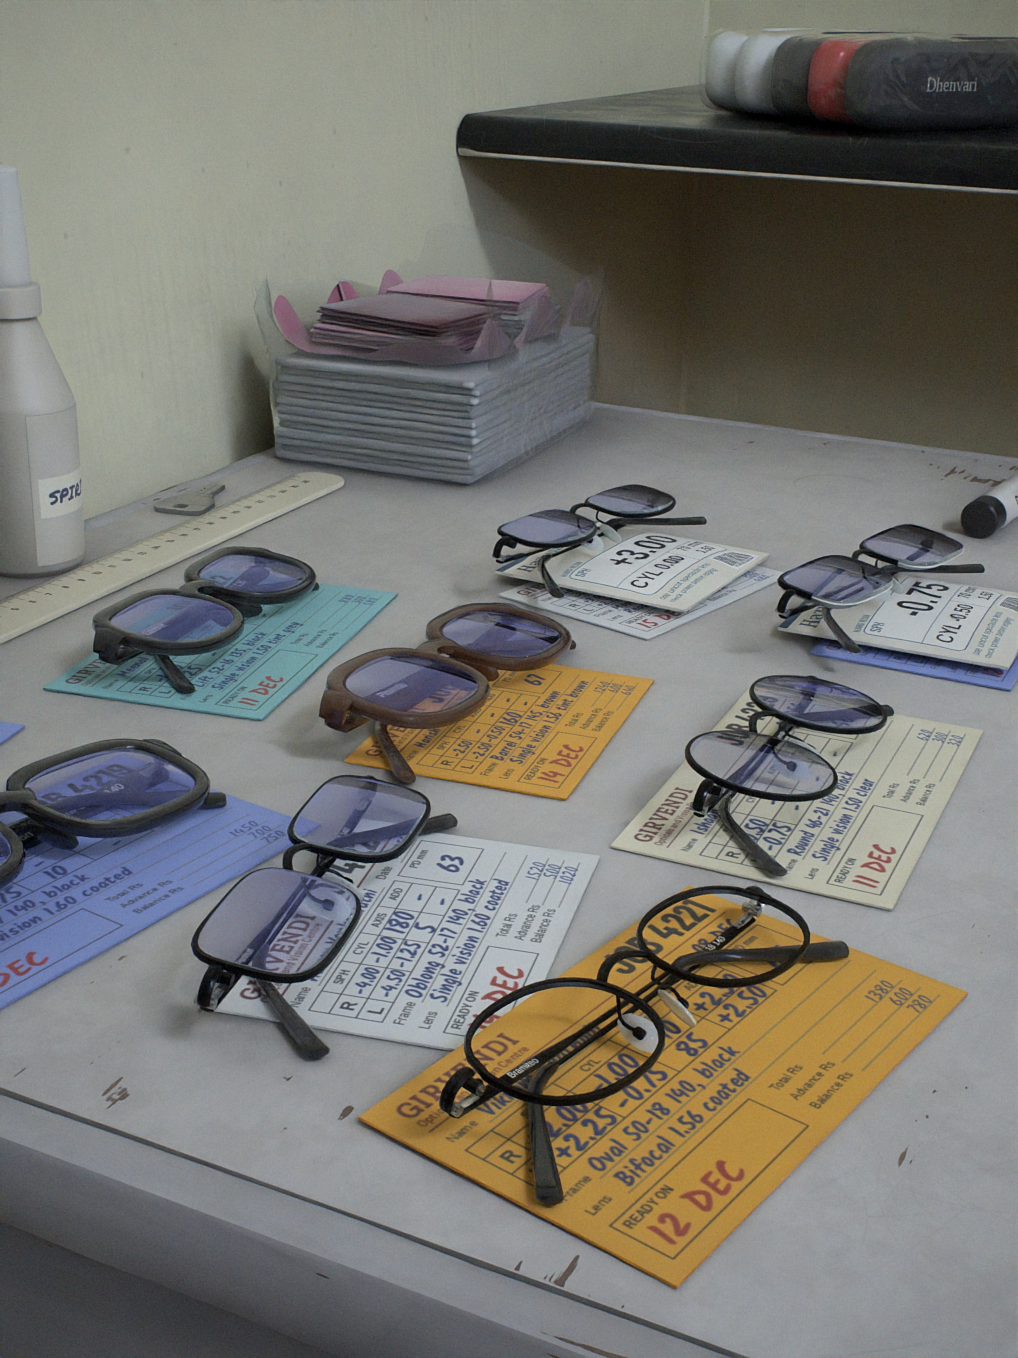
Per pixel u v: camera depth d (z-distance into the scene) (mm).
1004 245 1374
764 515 829
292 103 924
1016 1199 368
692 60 1414
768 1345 327
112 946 454
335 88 958
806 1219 360
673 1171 371
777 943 459
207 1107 391
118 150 807
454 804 535
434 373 857
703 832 519
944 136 1010
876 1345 328
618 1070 404
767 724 595
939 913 479
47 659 638
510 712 599
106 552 755
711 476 891
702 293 1497
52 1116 387
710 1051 412
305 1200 365
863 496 863
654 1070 405
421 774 553
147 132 823
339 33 952
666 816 528
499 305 920
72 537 724
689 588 705
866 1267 347
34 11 743
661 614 694
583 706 606
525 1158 374
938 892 490
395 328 865
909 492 872
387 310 881
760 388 1501
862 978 444
